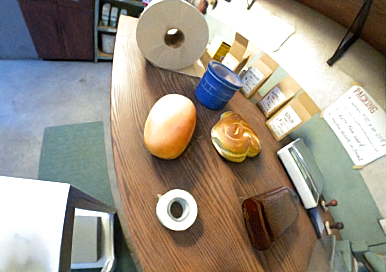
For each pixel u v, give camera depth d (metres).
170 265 0.121
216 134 0.262
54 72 0.952
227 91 0.301
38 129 0.656
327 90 0.415
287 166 0.355
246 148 0.257
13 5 0.429
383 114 0.248
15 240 0.080
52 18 0.670
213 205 0.200
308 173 0.352
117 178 0.154
